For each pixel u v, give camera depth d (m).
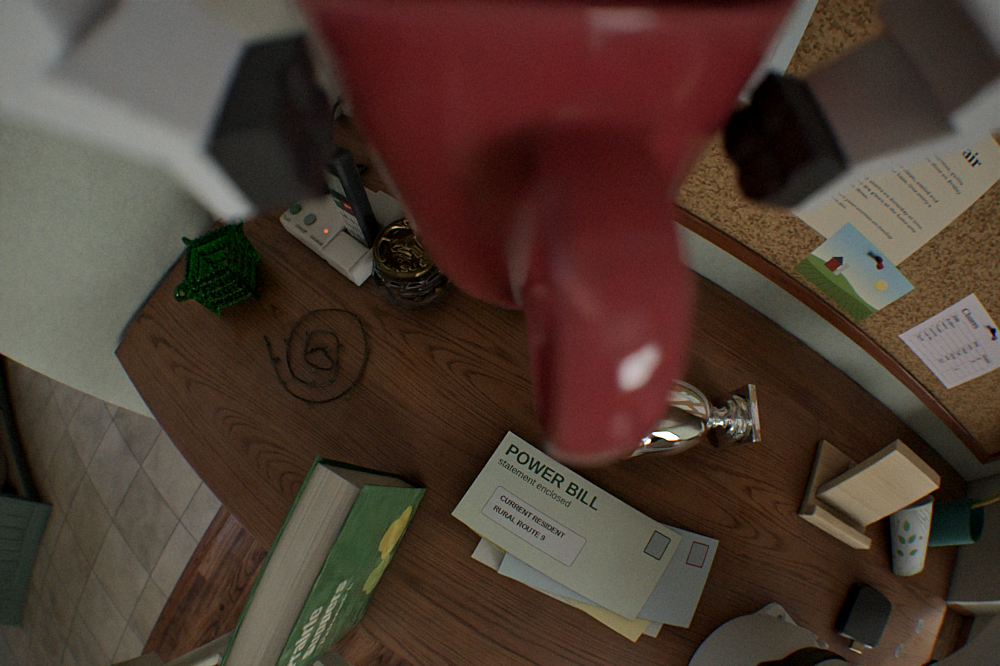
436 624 0.318
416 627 0.315
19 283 0.239
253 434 0.389
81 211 0.300
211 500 1.003
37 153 0.202
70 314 0.337
